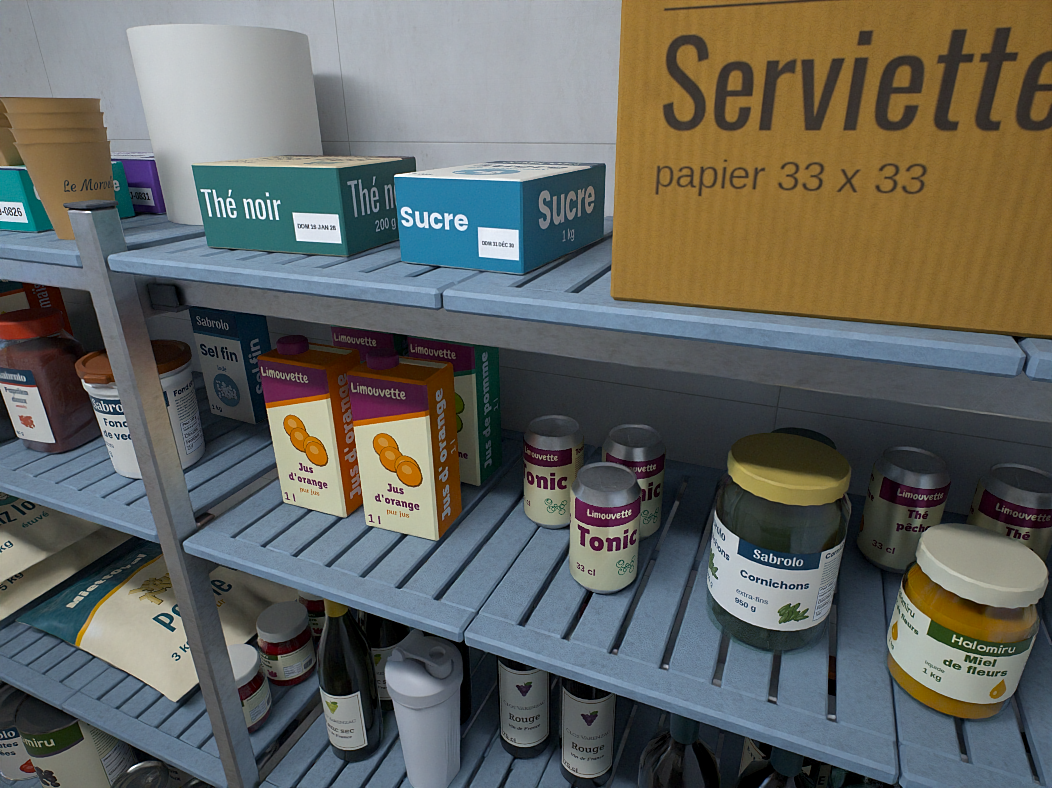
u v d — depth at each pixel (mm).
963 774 454
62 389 881
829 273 376
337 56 865
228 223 599
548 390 923
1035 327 349
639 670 541
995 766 460
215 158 715
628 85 378
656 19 361
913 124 336
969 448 732
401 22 813
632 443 668
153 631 1047
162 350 846
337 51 862
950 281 356
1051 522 577
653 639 573
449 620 596
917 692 503
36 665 1085
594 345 481
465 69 803
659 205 397
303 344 712
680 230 398
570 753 855
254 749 938
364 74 859
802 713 501
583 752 843
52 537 1218
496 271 510
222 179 583
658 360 466
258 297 598
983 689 472
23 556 1172
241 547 700
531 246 505
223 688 806
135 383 639
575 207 568
